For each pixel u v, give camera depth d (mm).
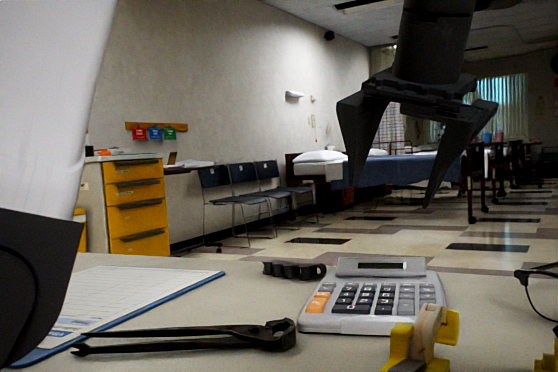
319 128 7598
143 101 4492
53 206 220
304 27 7201
